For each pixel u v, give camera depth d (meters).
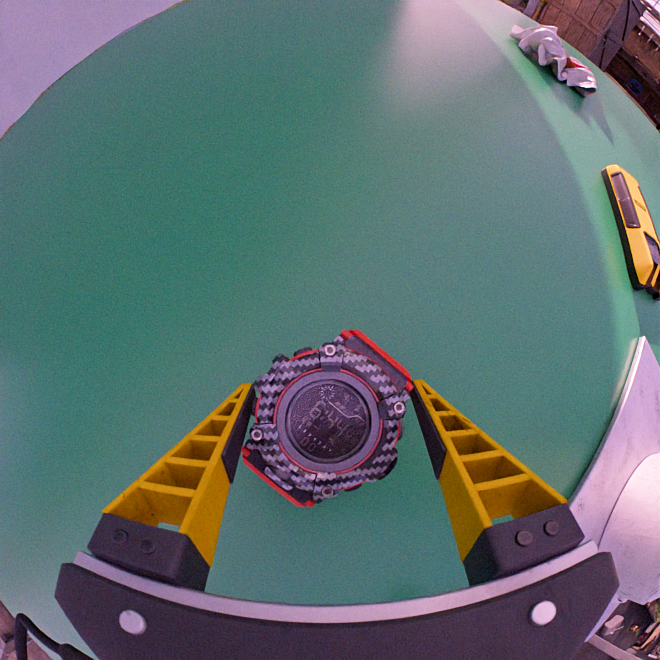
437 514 0.165
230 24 0.260
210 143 0.207
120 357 0.173
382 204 0.202
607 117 0.284
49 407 0.161
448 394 0.180
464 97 0.237
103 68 0.243
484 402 0.180
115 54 0.253
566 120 0.253
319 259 0.191
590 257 0.209
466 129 0.225
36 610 0.102
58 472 0.152
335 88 0.226
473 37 0.284
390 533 0.162
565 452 0.176
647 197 0.247
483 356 0.185
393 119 0.220
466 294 0.193
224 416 0.101
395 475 0.169
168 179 0.199
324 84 0.227
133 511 0.062
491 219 0.206
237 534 0.157
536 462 0.174
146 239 0.189
